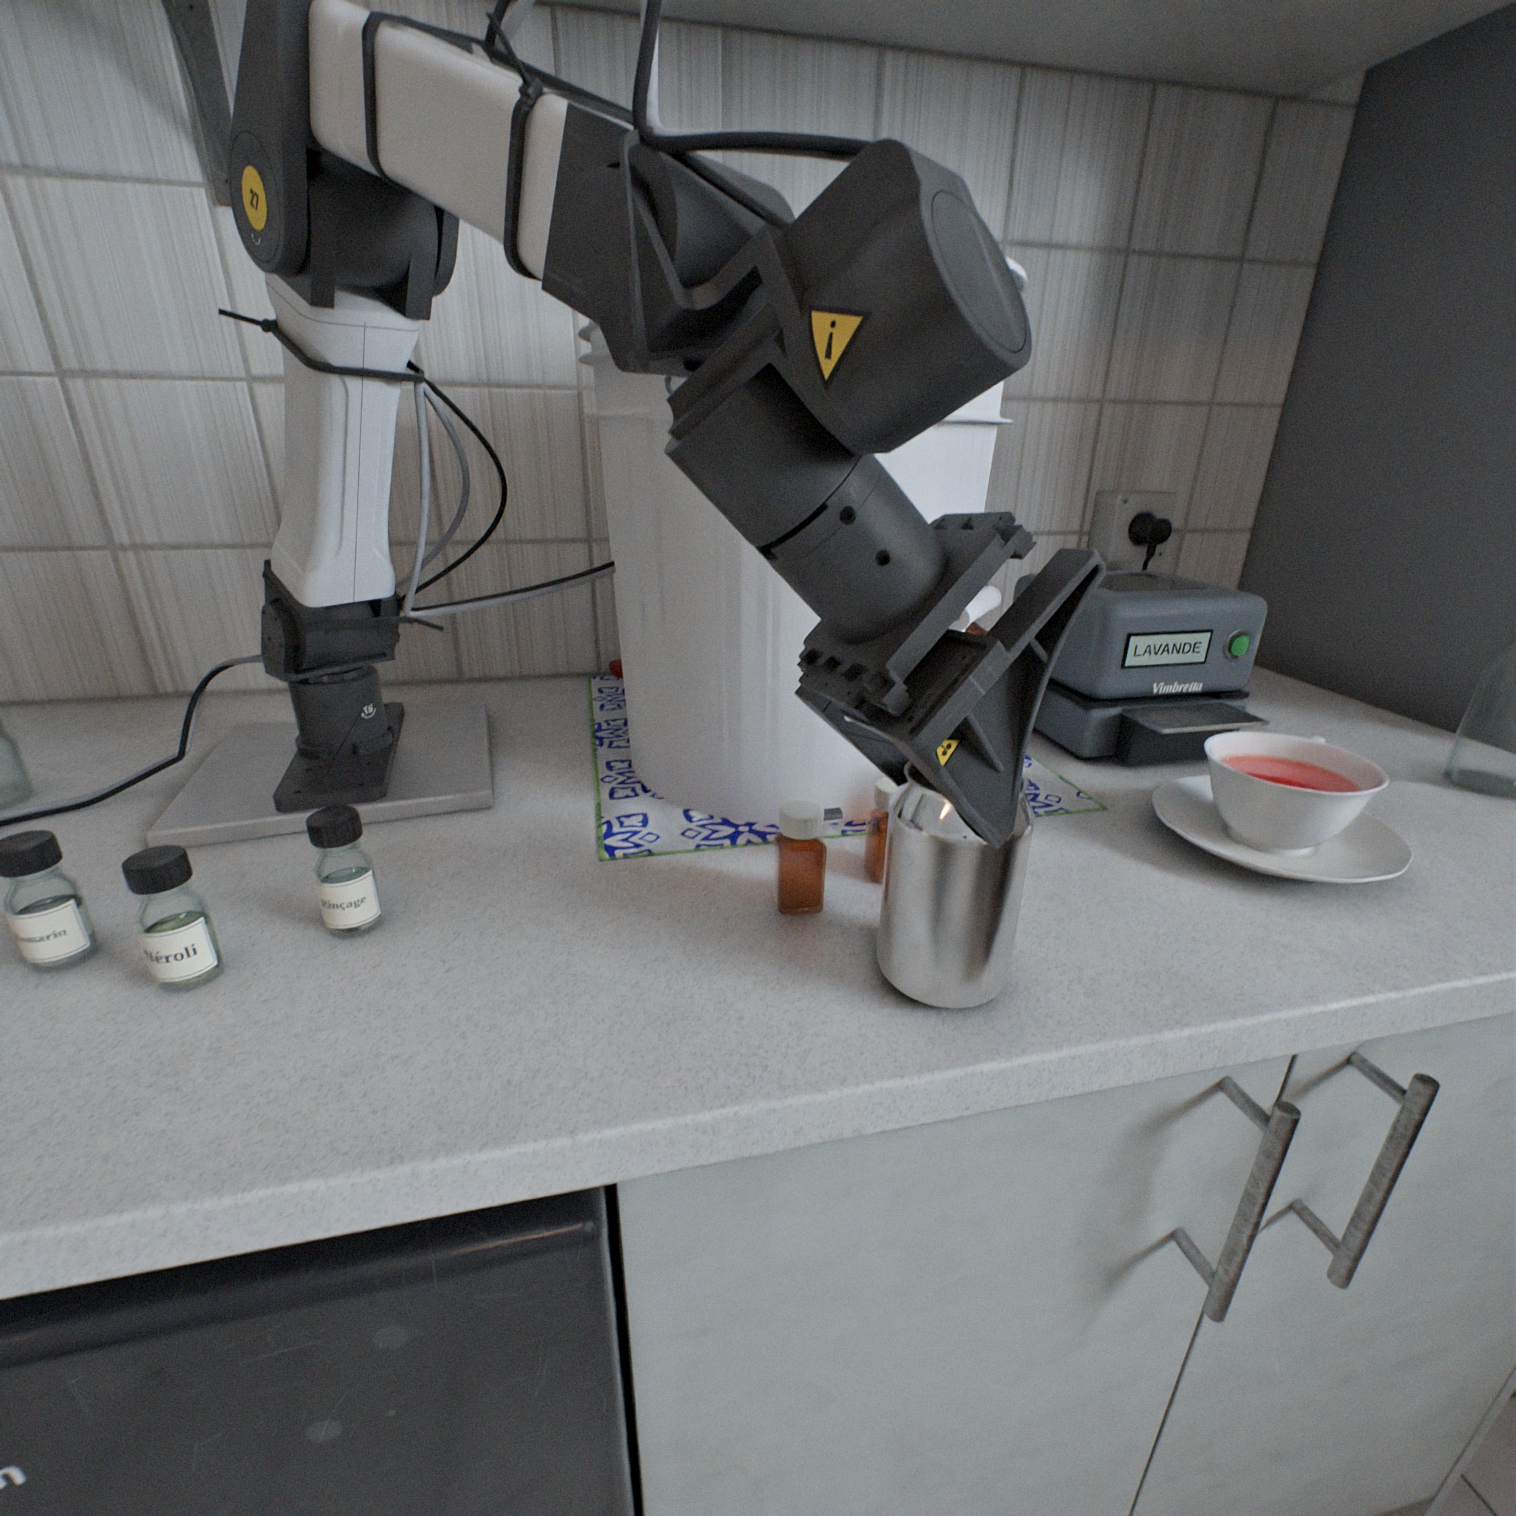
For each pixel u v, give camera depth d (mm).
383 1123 309
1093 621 622
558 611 852
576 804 576
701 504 469
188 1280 304
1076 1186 456
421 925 433
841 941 424
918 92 745
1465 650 773
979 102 759
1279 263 888
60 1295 298
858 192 218
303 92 342
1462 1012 407
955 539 309
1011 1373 518
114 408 697
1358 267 848
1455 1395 705
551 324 749
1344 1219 540
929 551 292
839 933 431
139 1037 351
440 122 309
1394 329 816
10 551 721
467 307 728
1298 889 479
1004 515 305
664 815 559
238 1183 284
